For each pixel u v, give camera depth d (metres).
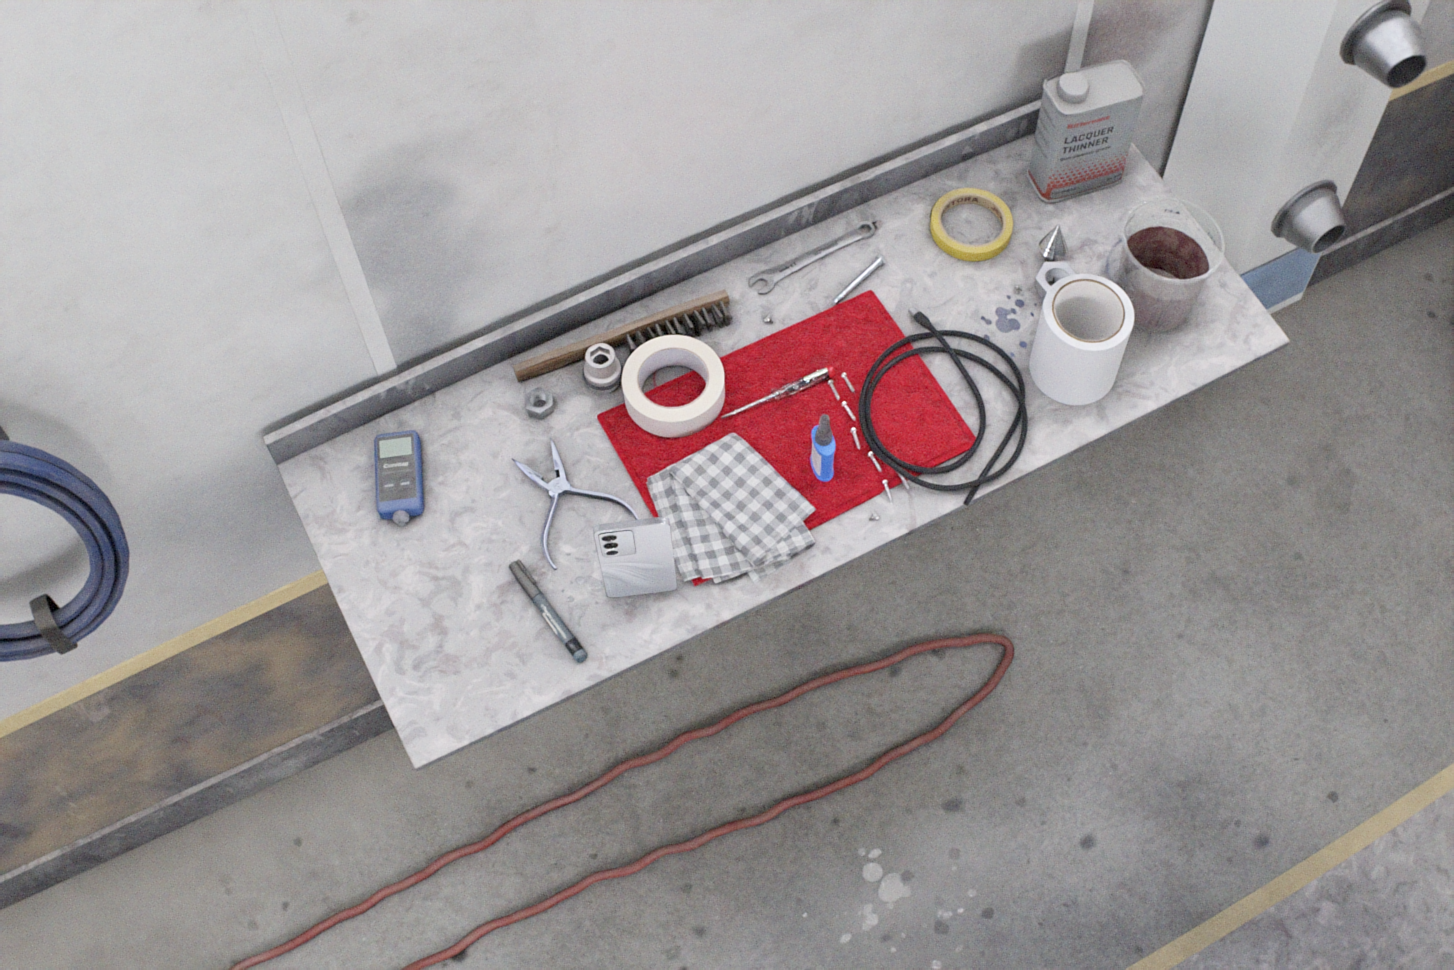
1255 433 2.920
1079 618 2.772
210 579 2.102
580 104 1.699
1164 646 2.744
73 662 2.099
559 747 2.697
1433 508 2.842
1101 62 2.094
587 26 1.605
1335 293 3.052
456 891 2.592
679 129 1.812
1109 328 1.898
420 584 1.845
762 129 1.883
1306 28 1.997
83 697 2.174
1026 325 1.974
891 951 2.530
